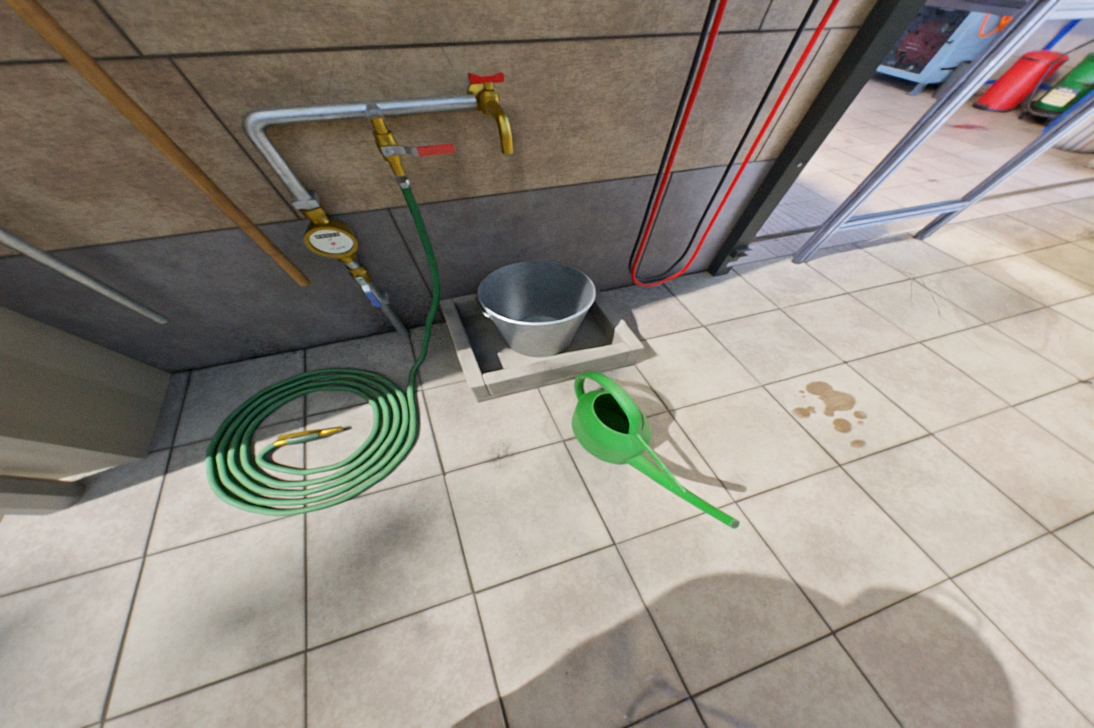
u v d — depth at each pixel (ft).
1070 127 3.581
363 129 2.003
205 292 2.664
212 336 3.083
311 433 2.857
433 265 2.695
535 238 3.146
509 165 2.452
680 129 2.173
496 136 2.250
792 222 5.279
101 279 2.345
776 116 2.723
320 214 2.245
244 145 1.909
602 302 3.522
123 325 2.717
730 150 2.890
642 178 2.889
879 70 9.797
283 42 1.604
